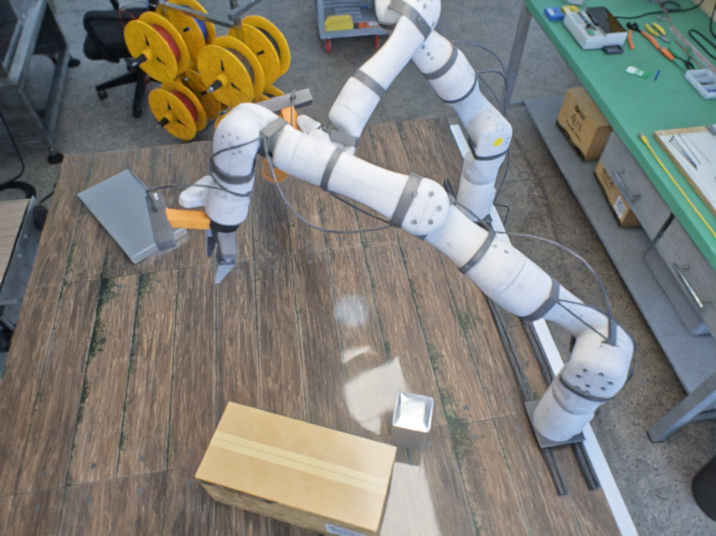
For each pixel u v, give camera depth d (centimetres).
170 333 132.8
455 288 141.0
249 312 136.5
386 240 151.4
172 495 109.0
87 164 172.0
